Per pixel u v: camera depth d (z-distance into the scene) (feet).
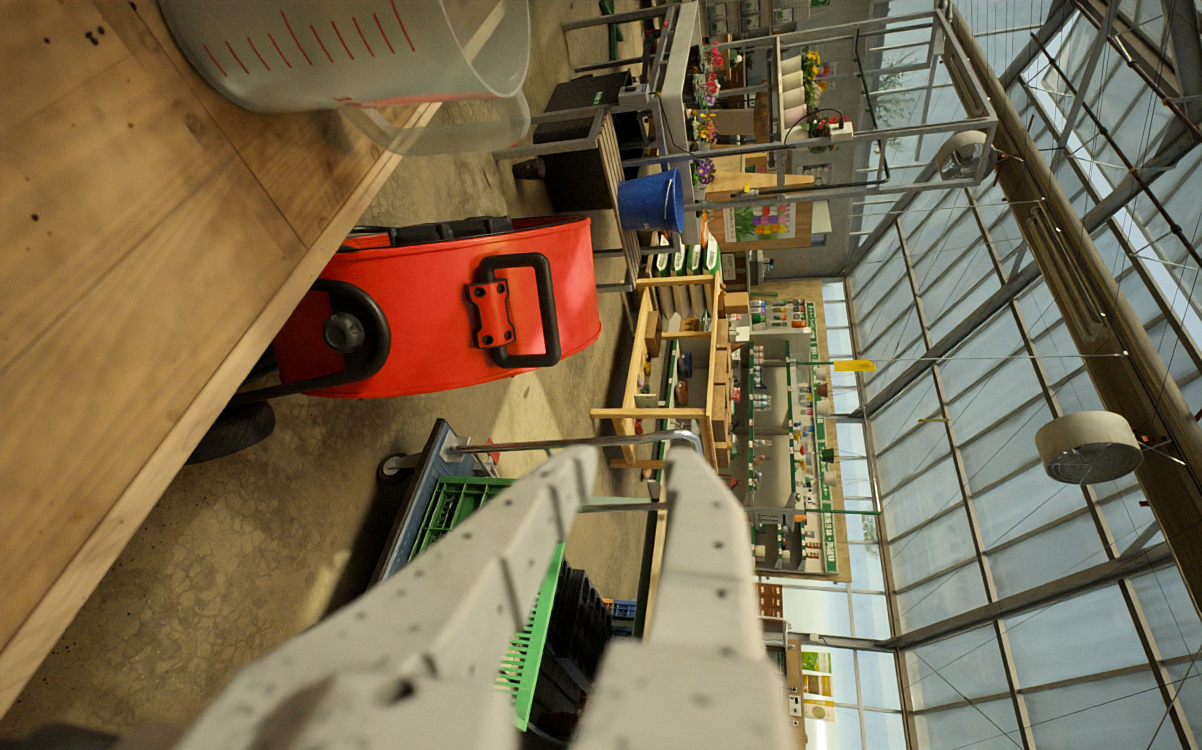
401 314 2.991
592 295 3.815
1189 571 9.798
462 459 5.433
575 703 9.007
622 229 8.706
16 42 0.756
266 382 4.321
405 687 0.200
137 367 0.894
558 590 7.675
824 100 25.984
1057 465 11.271
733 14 13.081
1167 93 16.946
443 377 3.117
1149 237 17.349
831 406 27.310
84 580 0.823
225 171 1.045
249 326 1.097
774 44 10.540
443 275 2.981
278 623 4.391
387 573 4.620
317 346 3.121
